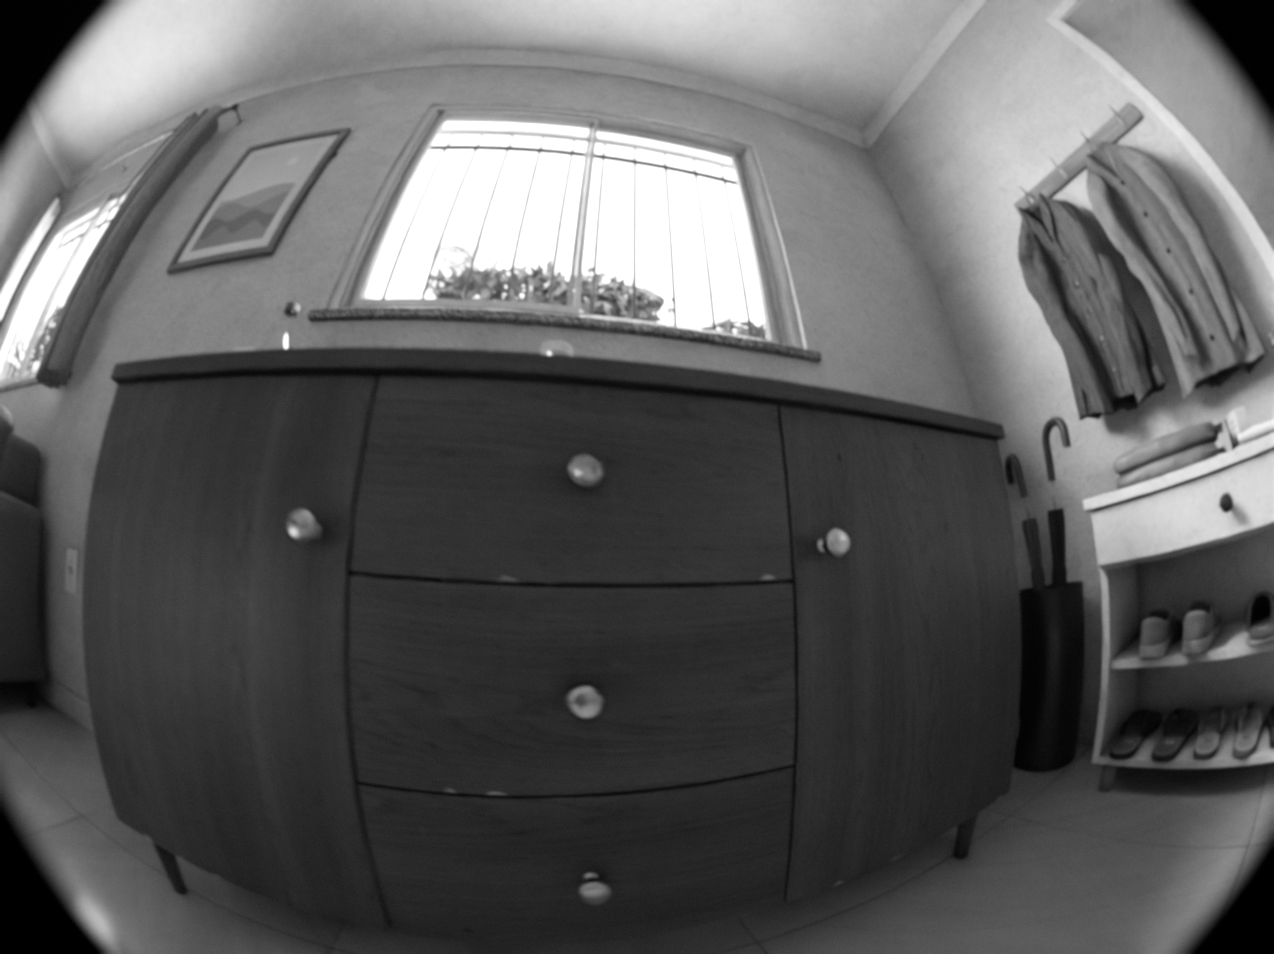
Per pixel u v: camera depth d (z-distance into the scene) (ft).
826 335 3.683
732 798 1.233
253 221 2.628
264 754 0.898
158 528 0.960
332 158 3.030
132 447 0.973
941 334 4.221
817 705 1.388
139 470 0.970
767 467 1.582
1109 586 1.819
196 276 2.396
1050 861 1.050
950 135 3.630
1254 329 0.733
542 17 3.414
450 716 1.119
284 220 2.680
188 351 2.264
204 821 0.699
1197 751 0.731
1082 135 1.799
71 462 1.628
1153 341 1.869
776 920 1.397
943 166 3.906
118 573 0.845
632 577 1.365
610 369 1.492
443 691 1.136
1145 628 1.448
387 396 1.321
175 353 2.220
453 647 1.180
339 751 0.988
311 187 2.884
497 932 0.903
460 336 2.871
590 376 1.469
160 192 2.177
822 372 3.544
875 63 3.778
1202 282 1.142
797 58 3.984
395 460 1.278
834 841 1.249
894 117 4.497
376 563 1.184
